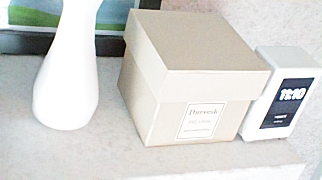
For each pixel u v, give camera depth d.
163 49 0.433
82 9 0.392
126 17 0.573
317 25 0.754
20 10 0.522
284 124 0.511
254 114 0.489
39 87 0.428
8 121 0.445
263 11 0.698
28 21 0.531
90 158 0.433
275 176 0.502
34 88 0.434
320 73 0.481
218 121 0.477
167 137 0.465
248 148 0.505
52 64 0.420
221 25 0.508
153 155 0.458
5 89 0.482
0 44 0.518
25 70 0.516
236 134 0.520
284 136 0.528
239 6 0.677
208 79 0.429
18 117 0.453
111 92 0.524
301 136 0.932
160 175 0.439
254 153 0.501
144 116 0.463
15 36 0.520
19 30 0.532
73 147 0.439
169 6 0.637
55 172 0.409
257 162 0.490
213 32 0.489
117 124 0.482
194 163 0.464
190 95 0.434
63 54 0.415
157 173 0.439
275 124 0.505
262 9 0.695
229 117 0.480
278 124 0.507
